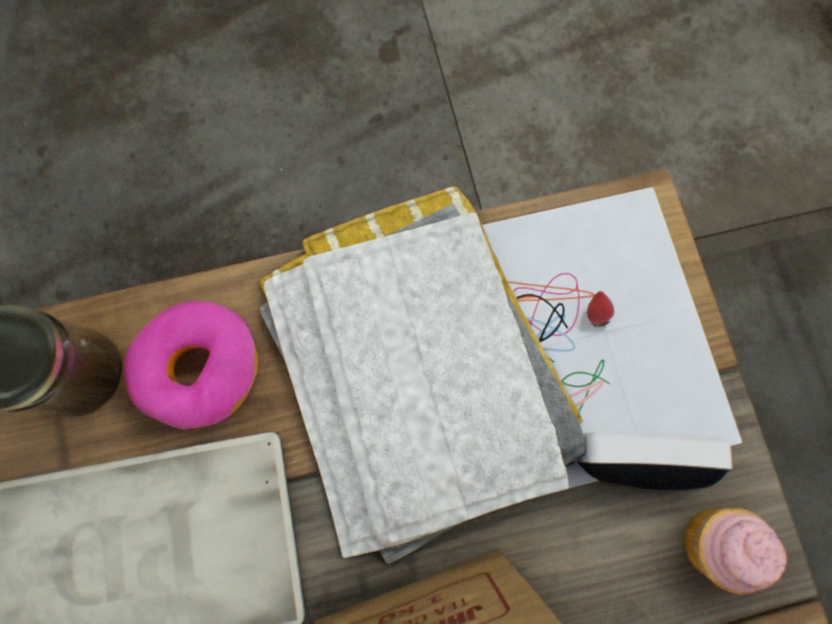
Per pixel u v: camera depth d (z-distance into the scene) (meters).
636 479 0.423
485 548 0.448
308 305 0.457
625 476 0.422
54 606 0.426
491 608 0.321
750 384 1.292
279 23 1.454
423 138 1.397
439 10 1.474
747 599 0.444
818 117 1.437
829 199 1.391
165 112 1.395
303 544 0.445
